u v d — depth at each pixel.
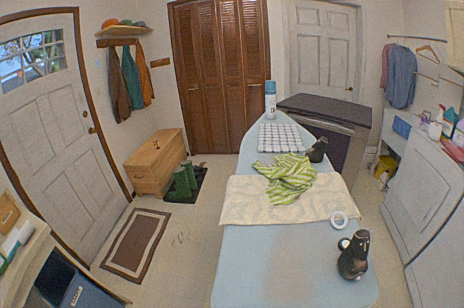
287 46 1.666
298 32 1.658
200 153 2.581
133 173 1.705
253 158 0.734
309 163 0.649
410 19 0.955
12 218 0.362
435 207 0.634
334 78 1.877
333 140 1.201
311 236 0.405
